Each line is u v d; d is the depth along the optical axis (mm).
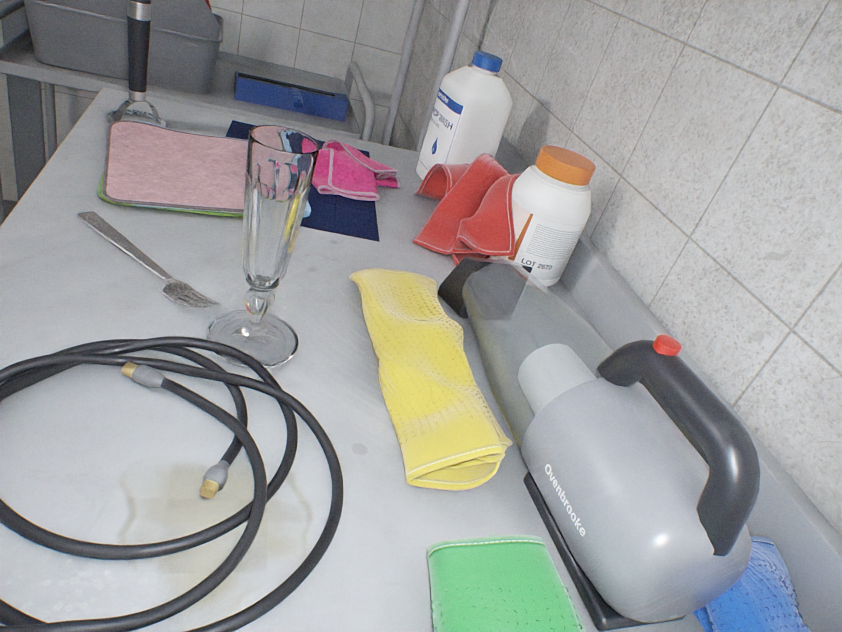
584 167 672
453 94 831
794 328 480
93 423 399
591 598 379
